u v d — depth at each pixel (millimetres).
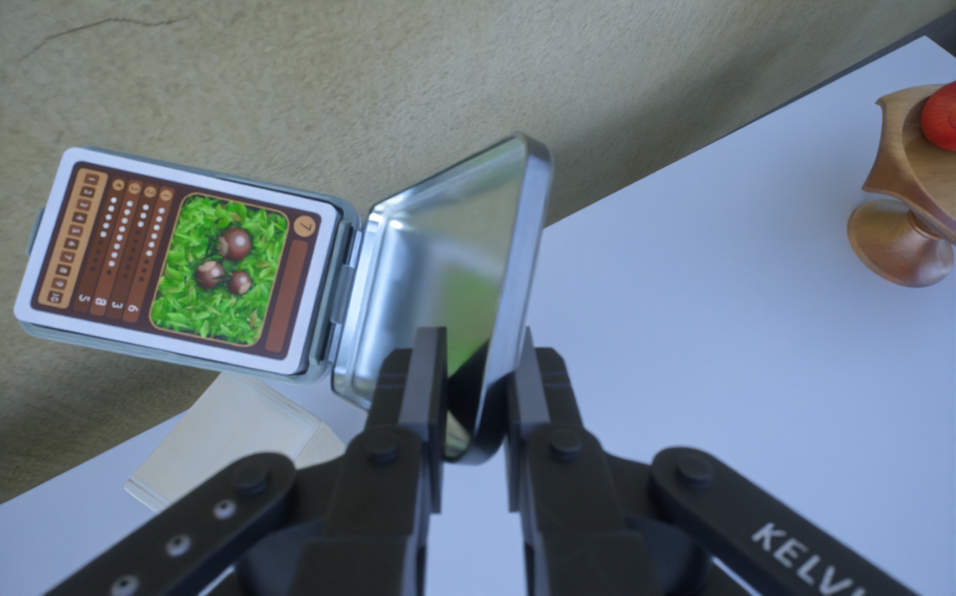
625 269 575
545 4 531
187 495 72
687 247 593
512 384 98
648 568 57
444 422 110
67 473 445
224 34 372
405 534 66
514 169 124
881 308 575
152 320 175
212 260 179
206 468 260
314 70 437
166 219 179
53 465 684
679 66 801
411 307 160
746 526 68
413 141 582
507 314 101
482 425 98
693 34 749
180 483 256
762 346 544
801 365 538
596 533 62
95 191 178
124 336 174
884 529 471
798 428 507
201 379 725
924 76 756
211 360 178
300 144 492
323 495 79
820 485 484
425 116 561
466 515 452
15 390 534
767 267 589
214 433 268
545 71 619
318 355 183
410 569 63
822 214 628
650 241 594
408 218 180
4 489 663
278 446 267
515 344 102
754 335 549
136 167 180
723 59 870
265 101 434
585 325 541
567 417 95
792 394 523
